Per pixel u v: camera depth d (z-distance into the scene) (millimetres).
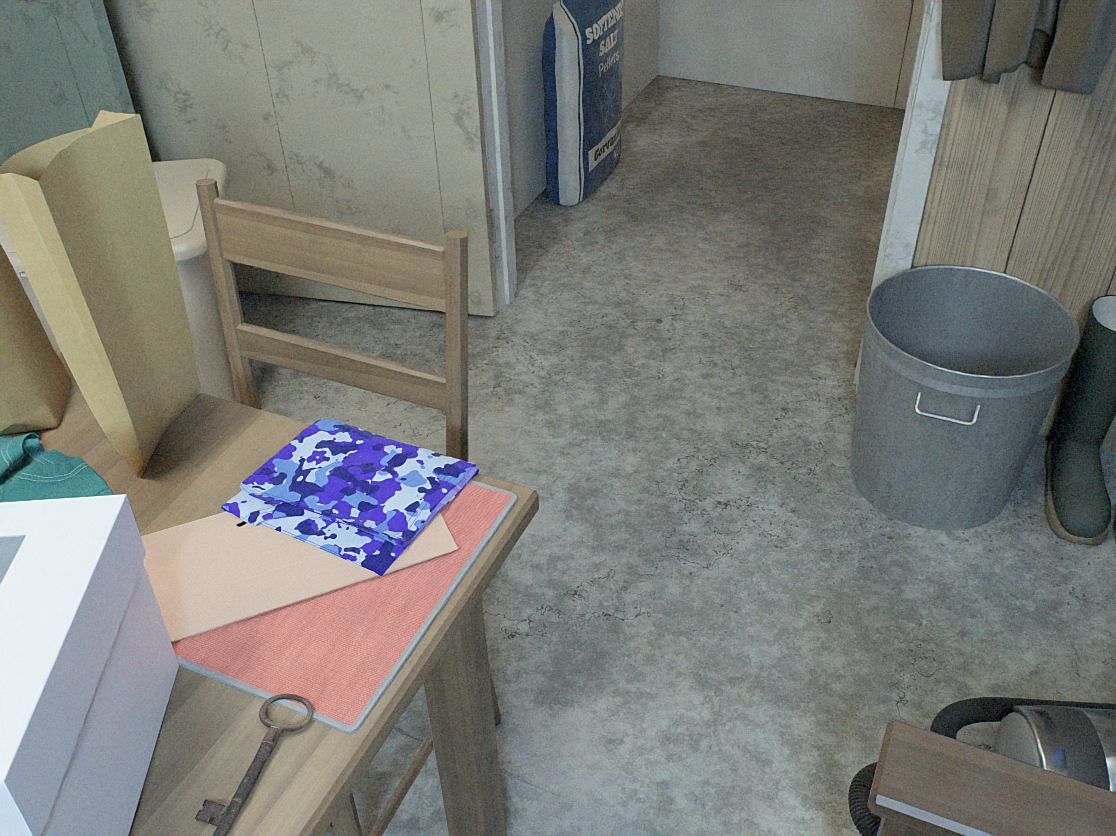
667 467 2226
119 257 1016
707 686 1786
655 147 3471
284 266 1318
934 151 1996
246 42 2343
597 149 3132
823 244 2946
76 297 960
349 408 2411
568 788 1641
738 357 2532
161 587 975
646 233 3019
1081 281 2038
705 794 1628
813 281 2794
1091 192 1933
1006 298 2064
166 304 1096
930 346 2181
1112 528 2054
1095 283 2029
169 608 954
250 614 945
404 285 1253
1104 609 1896
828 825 1583
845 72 3666
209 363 2165
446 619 947
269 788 817
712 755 1681
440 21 2221
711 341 2587
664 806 1614
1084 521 1991
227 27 2331
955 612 1899
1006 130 1932
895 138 3481
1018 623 1876
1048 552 2009
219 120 2483
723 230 3022
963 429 1882
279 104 2427
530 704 1766
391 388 1346
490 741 1288
